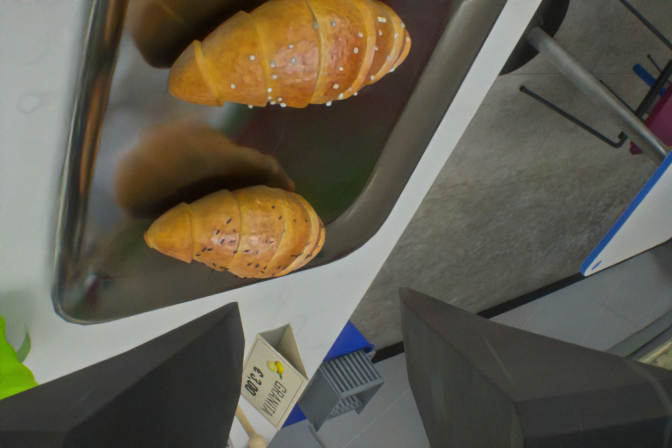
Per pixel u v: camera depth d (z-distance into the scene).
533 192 3.331
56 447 0.076
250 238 0.422
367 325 3.387
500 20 0.483
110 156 0.372
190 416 0.117
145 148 0.383
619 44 2.724
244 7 0.348
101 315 0.446
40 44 0.300
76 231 0.390
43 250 0.399
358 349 2.532
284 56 0.327
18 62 0.300
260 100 0.343
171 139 0.389
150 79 0.349
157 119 0.372
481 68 0.515
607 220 4.395
